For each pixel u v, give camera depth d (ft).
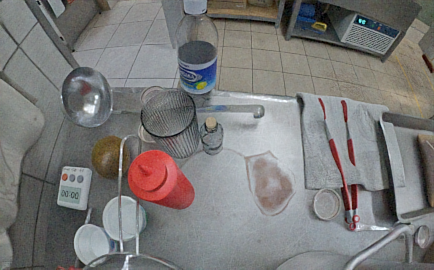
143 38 5.562
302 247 0.960
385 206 1.006
